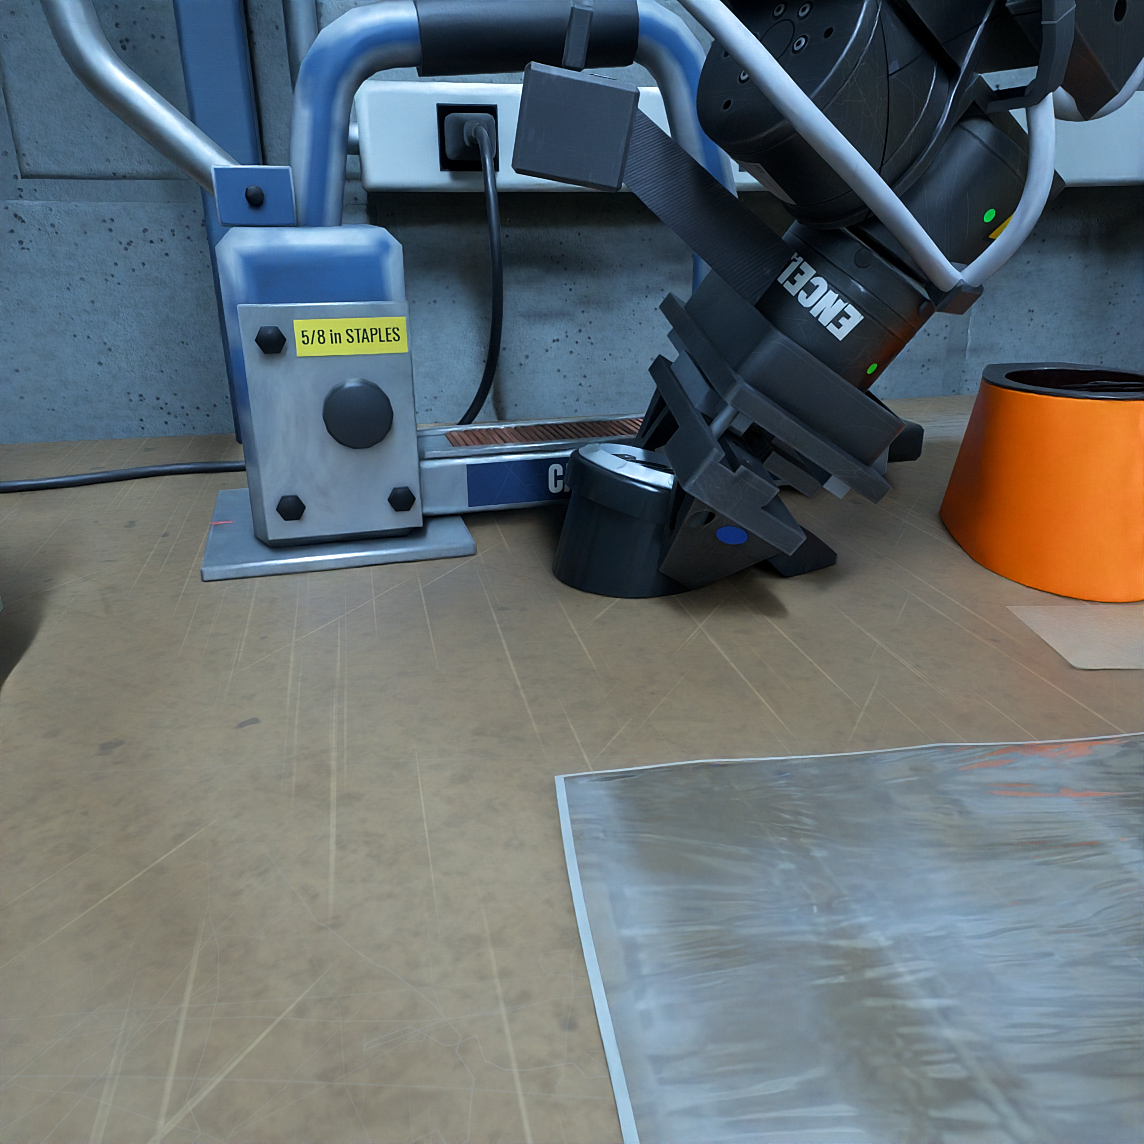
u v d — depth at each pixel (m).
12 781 0.235
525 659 0.296
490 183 0.471
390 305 0.348
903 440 0.467
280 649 0.303
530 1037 0.162
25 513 0.439
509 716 0.263
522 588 0.351
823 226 0.294
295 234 0.338
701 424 0.294
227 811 0.223
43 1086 0.155
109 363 0.574
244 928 0.187
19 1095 0.153
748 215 0.306
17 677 0.287
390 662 0.294
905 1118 0.148
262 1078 0.155
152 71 0.528
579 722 0.259
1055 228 0.682
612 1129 0.146
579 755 0.244
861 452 0.316
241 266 0.333
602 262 0.619
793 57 0.257
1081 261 0.696
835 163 0.255
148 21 0.520
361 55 0.352
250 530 0.396
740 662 0.293
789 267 0.313
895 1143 0.144
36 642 0.310
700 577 0.330
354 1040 0.162
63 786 0.233
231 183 0.348
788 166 0.269
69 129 0.529
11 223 0.539
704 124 0.278
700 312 0.347
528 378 0.634
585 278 0.620
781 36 0.263
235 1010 0.168
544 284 0.615
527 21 0.359
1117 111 0.614
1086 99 0.292
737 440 0.310
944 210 0.292
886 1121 0.148
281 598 0.343
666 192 0.300
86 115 0.528
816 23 0.254
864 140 0.262
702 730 0.255
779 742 0.250
